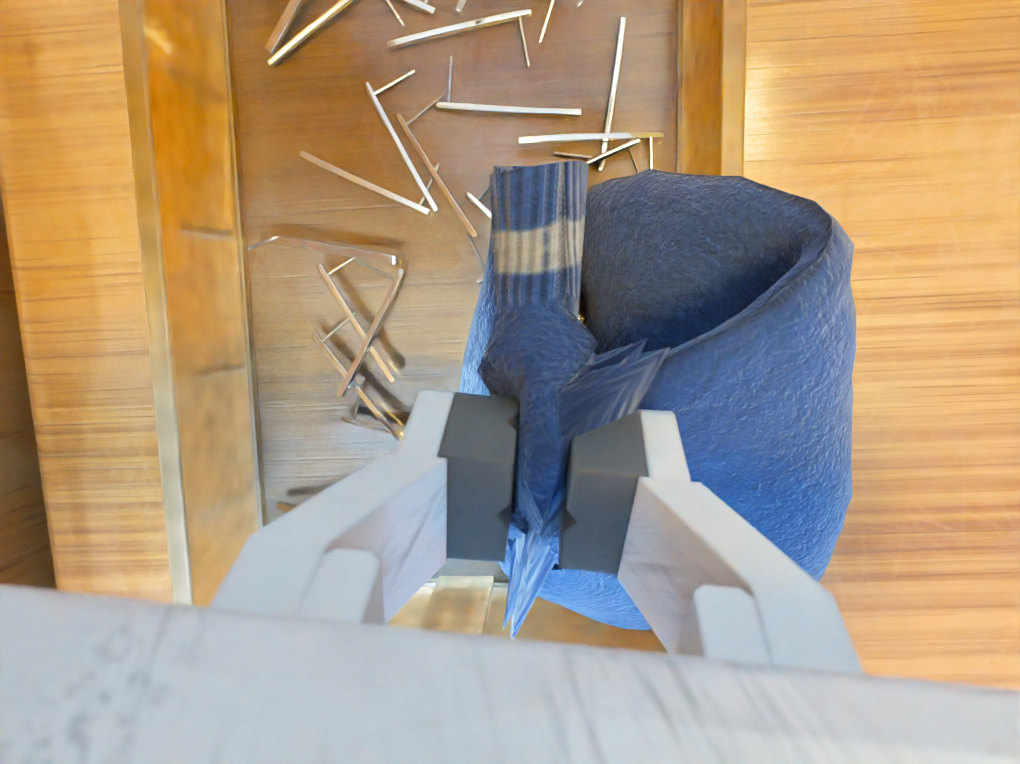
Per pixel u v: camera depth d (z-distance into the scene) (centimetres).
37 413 17.1
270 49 15.2
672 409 9.9
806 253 10.0
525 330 9.0
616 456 8.2
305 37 15.1
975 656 16.5
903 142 15.1
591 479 8.0
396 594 8.0
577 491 8.1
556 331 9.1
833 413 10.3
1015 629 16.4
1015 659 16.5
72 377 16.9
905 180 15.2
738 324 9.4
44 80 16.0
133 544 17.4
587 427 8.5
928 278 15.4
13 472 17.7
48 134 16.1
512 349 9.0
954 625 16.4
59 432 17.1
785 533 10.8
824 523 11.0
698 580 7.1
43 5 15.7
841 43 14.9
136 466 17.1
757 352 9.5
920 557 16.3
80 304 16.6
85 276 16.5
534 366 8.7
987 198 15.1
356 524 6.8
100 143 16.1
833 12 14.8
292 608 5.8
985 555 16.2
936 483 16.0
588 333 9.1
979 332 15.5
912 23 14.7
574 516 8.3
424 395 9.0
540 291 9.0
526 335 9.0
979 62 14.8
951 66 14.8
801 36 14.9
